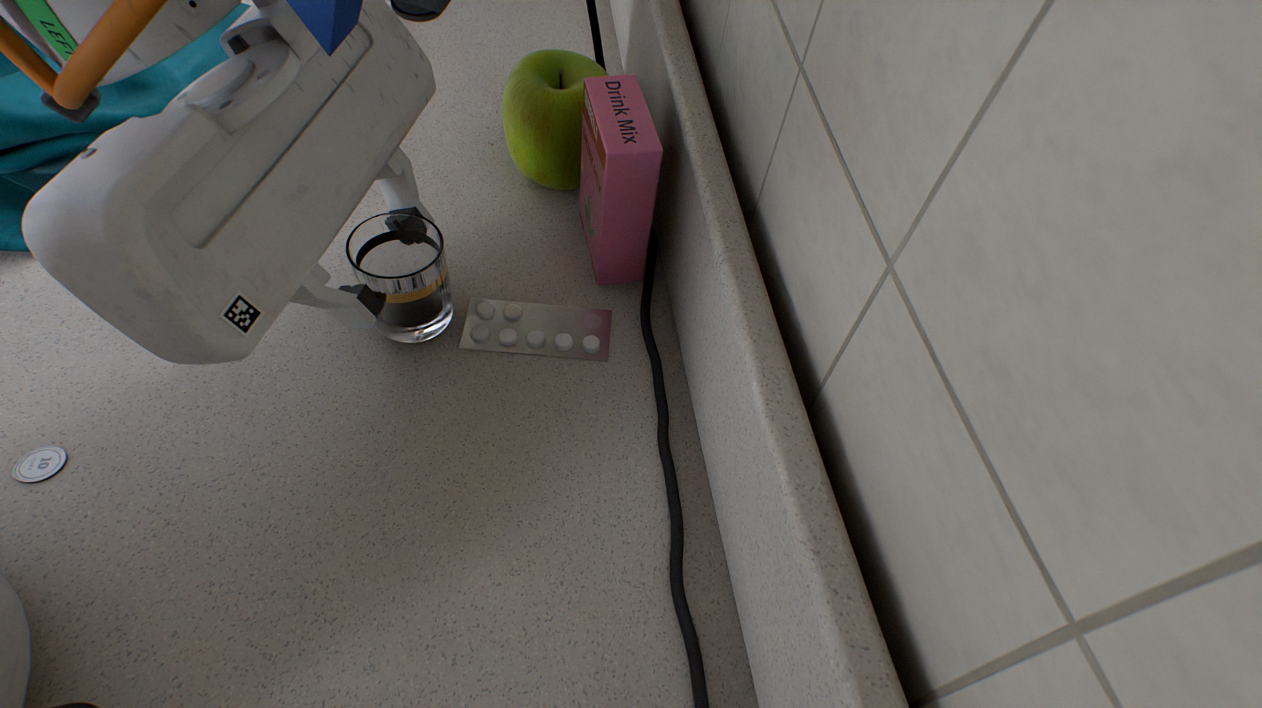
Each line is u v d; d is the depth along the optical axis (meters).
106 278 0.260
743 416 0.292
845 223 0.255
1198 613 0.136
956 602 0.204
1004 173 0.175
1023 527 0.175
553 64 0.457
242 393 0.374
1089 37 0.151
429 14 0.242
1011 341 0.174
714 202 0.338
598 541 0.338
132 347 0.386
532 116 0.438
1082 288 0.154
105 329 0.392
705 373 0.350
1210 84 0.128
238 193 0.293
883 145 0.228
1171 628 0.141
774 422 0.267
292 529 0.333
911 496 0.222
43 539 0.326
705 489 0.358
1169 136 0.135
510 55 0.573
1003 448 0.180
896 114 0.220
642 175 0.370
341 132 0.334
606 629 0.315
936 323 0.203
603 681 0.303
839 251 0.260
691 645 0.308
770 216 0.329
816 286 0.281
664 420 0.373
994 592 0.188
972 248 0.187
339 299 0.339
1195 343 0.132
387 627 0.310
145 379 0.375
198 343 0.275
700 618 0.320
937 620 0.214
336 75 0.336
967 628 0.200
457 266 0.436
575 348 0.403
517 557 0.331
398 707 0.293
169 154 0.259
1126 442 0.146
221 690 0.295
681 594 0.320
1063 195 0.158
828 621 0.226
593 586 0.325
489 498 0.347
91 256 0.254
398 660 0.303
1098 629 0.157
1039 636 0.174
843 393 0.263
